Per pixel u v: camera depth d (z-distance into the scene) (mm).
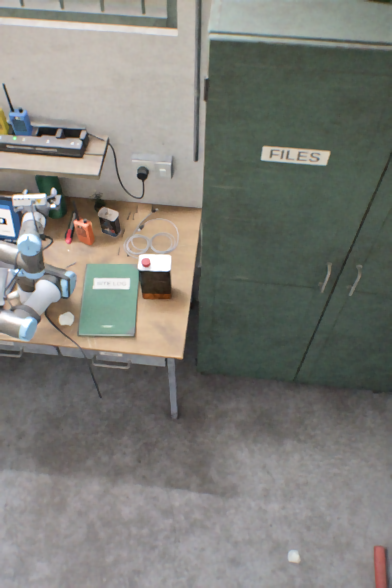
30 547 2260
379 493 2368
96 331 1915
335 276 1767
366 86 1157
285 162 1367
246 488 2380
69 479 2402
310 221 1548
